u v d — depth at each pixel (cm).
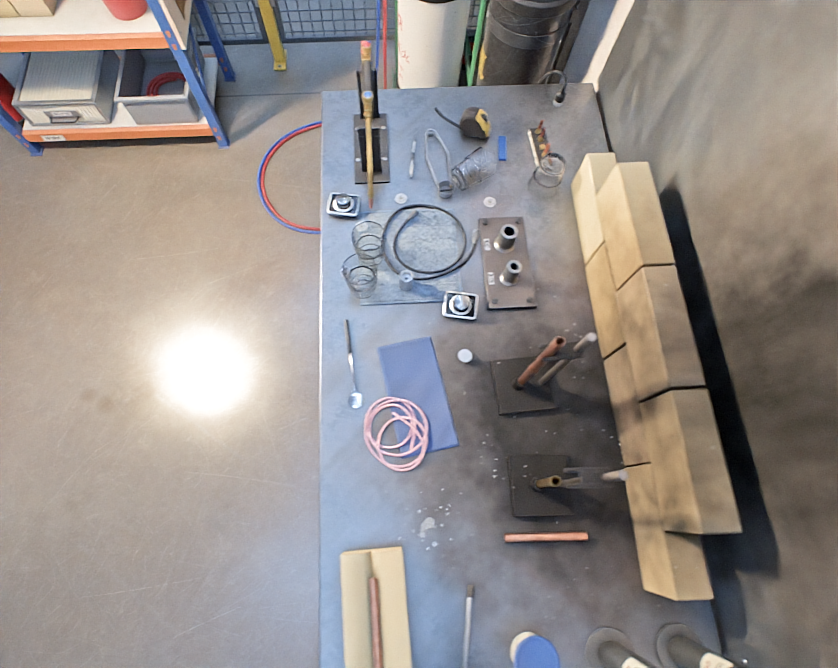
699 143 89.4
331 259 113.4
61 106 200.8
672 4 95.7
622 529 95.0
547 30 125.0
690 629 89.1
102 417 181.6
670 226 99.8
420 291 110.5
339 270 112.5
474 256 113.9
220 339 191.7
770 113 72.8
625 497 96.9
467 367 105.3
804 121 67.1
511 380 103.2
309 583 164.2
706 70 86.6
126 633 159.1
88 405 183.0
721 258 84.9
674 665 87.2
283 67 235.8
